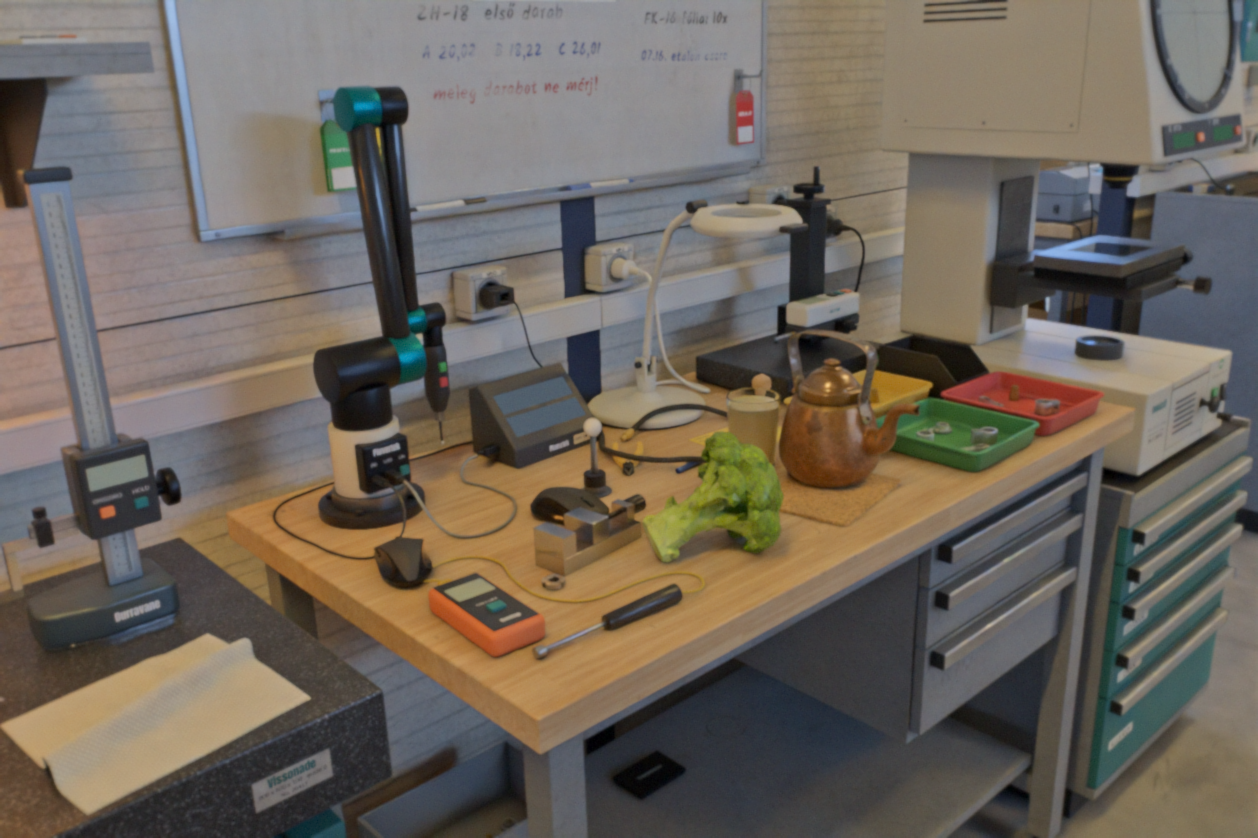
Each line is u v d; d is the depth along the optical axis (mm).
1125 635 2028
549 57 1800
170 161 1441
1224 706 2516
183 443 1535
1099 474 1851
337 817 1081
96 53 1131
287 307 1596
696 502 1303
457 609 1169
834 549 1346
